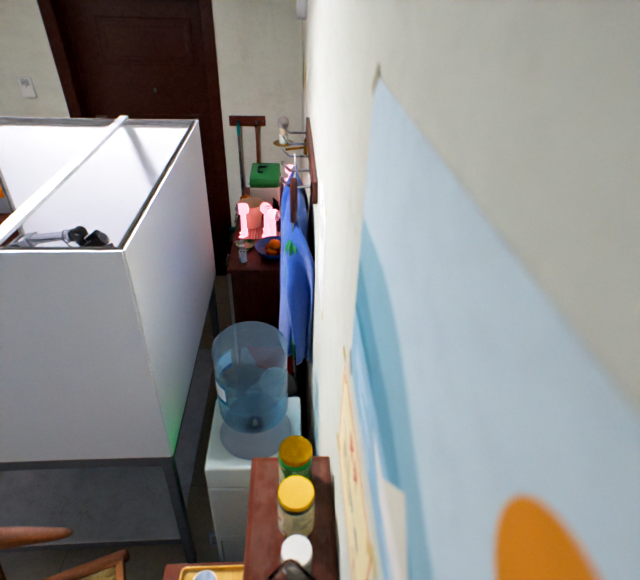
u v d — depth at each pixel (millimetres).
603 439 122
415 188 301
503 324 177
